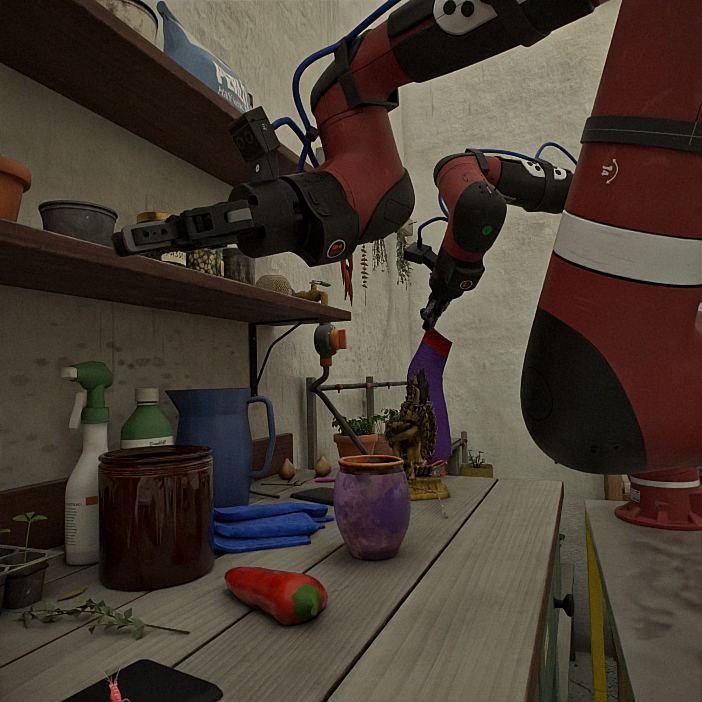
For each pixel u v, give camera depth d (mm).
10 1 615
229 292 834
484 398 2308
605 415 396
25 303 753
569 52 2221
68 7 627
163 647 458
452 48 541
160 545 588
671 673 598
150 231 464
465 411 2338
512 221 2288
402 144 2469
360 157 608
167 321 1010
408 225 2332
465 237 968
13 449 728
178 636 477
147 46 722
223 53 1215
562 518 2171
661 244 345
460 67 570
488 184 959
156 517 588
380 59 573
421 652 438
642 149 335
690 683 578
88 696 375
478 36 526
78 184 842
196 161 1072
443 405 1202
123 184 927
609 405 392
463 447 2084
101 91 808
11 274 654
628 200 346
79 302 834
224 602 548
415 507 927
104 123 895
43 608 545
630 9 335
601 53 2173
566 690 1274
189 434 880
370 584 585
